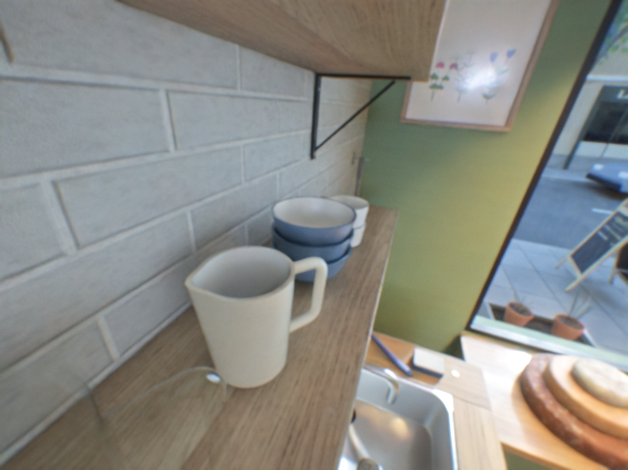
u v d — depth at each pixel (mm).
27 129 175
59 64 183
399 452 822
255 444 221
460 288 1454
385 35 244
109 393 250
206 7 201
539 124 1062
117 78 219
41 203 190
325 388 268
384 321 1731
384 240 576
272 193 525
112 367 273
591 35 918
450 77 1098
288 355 300
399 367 885
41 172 186
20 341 196
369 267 475
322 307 374
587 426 1034
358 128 1155
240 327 218
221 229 395
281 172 542
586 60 959
